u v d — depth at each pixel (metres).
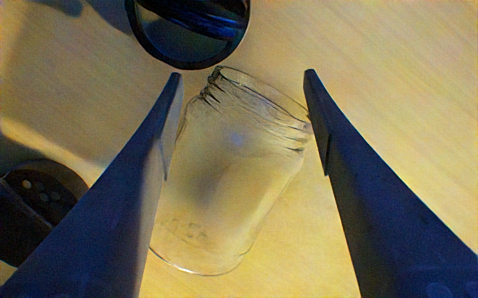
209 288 0.251
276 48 0.205
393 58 0.204
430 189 0.224
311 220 0.233
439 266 0.081
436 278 0.078
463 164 0.219
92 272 0.082
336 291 0.247
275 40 0.204
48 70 0.213
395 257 0.084
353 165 0.112
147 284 0.252
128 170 0.112
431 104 0.210
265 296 0.250
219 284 0.249
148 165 0.118
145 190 0.112
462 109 0.210
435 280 0.078
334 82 0.209
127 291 0.092
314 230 0.235
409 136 0.216
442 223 0.092
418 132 0.215
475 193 0.224
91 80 0.214
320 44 0.203
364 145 0.121
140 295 0.254
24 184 0.234
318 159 0.222
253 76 0.210
